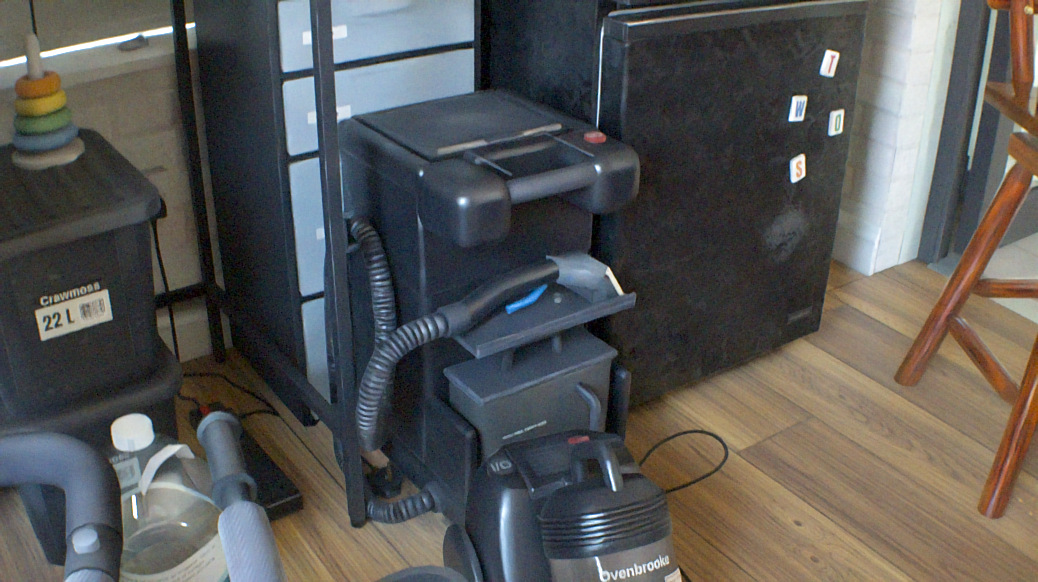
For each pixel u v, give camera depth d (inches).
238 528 28.68
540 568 51.31
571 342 61.49
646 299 65.75
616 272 63.10
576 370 59.45
